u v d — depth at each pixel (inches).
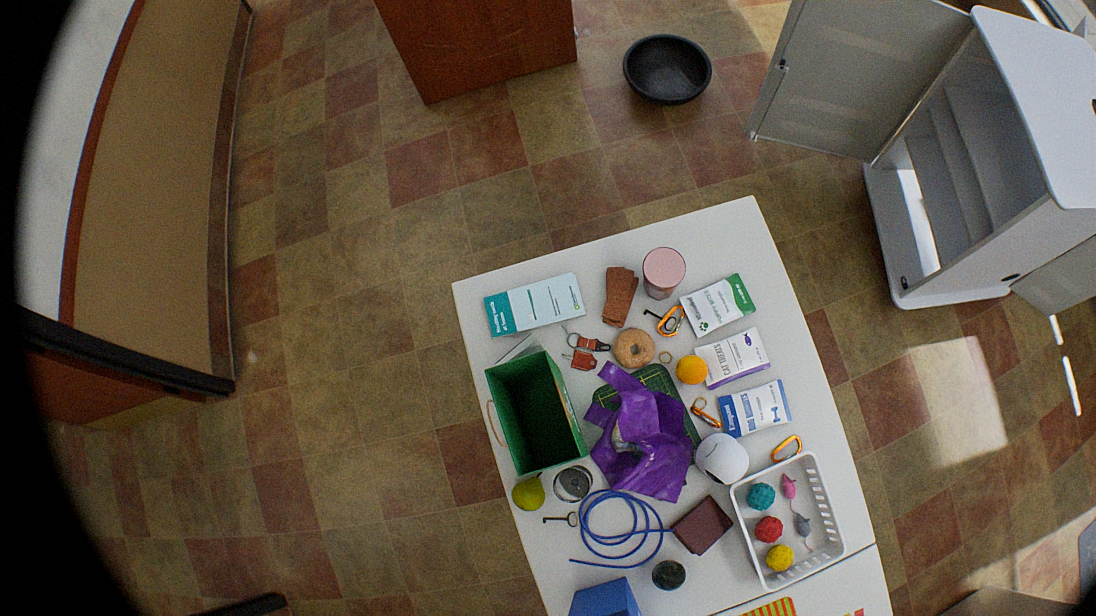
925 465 66.89
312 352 75.18
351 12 100.34
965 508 63.65
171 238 64.87
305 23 100.46
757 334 45.50
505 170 84.89
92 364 45.01
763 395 43.37
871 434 69.26
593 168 84.61
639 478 41.77
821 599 37.24
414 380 73.76
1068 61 42.27
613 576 39.05
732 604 37.70
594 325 46.56
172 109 68.65
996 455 66.14
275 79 94.96
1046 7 77.06
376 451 70.09
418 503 67.55
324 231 82.19
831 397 43.74
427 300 77.85
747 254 48.44
